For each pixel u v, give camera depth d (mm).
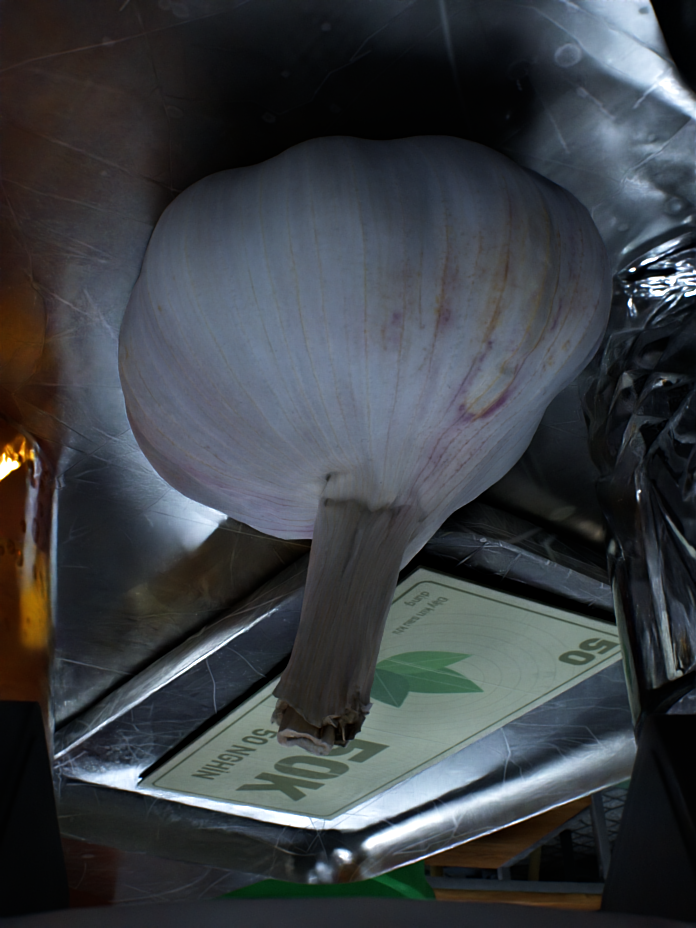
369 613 118
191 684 263
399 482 123
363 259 111
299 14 127
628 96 137
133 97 135
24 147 141
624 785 2177
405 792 327
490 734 292
